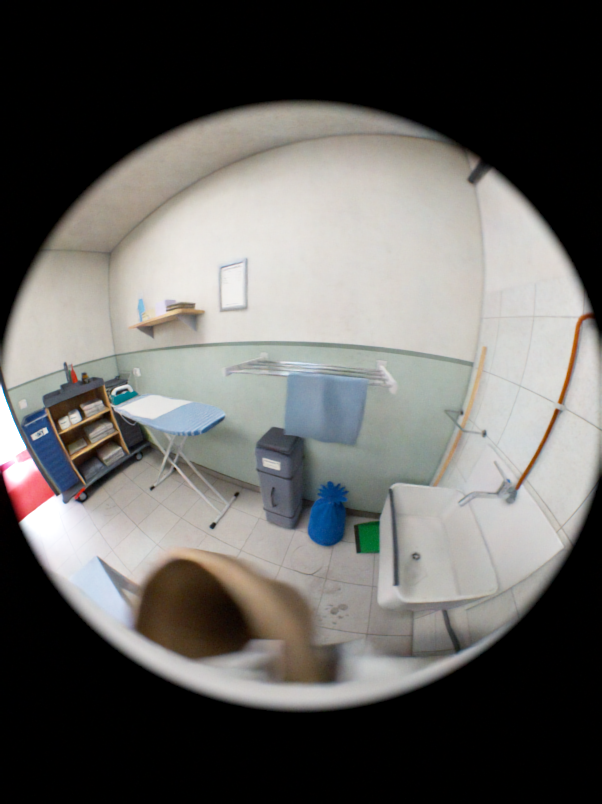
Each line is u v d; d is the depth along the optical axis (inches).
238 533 43.84
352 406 23.30
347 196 21.39
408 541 24.34
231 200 26.18
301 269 30.25
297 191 22.94
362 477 44.24
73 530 25.52
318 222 25.33
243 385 44.31
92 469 43.43
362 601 26.68
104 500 41.63
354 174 18.50
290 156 18.58
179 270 36.90
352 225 24.04
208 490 57.73
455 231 18.11
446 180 13.10
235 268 33.11
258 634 3.05
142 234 34.52
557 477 7.15
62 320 32.39
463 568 15.50
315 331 34.42
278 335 36.90
